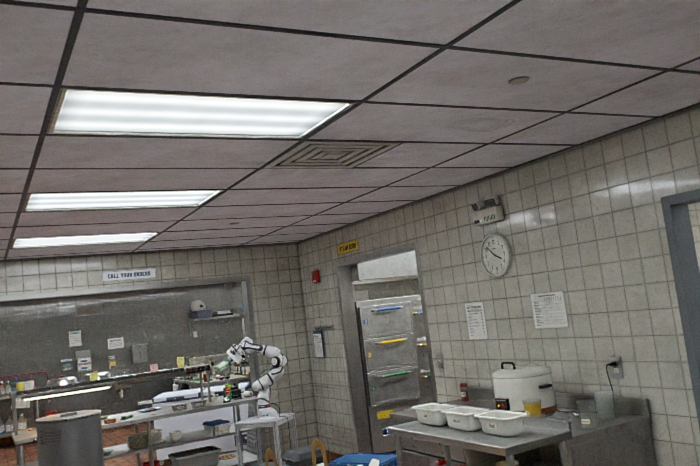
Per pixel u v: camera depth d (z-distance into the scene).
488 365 5.317
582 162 4.411
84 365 13.168
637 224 4.070
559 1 2.157
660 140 3.908
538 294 4.805
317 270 7.823
